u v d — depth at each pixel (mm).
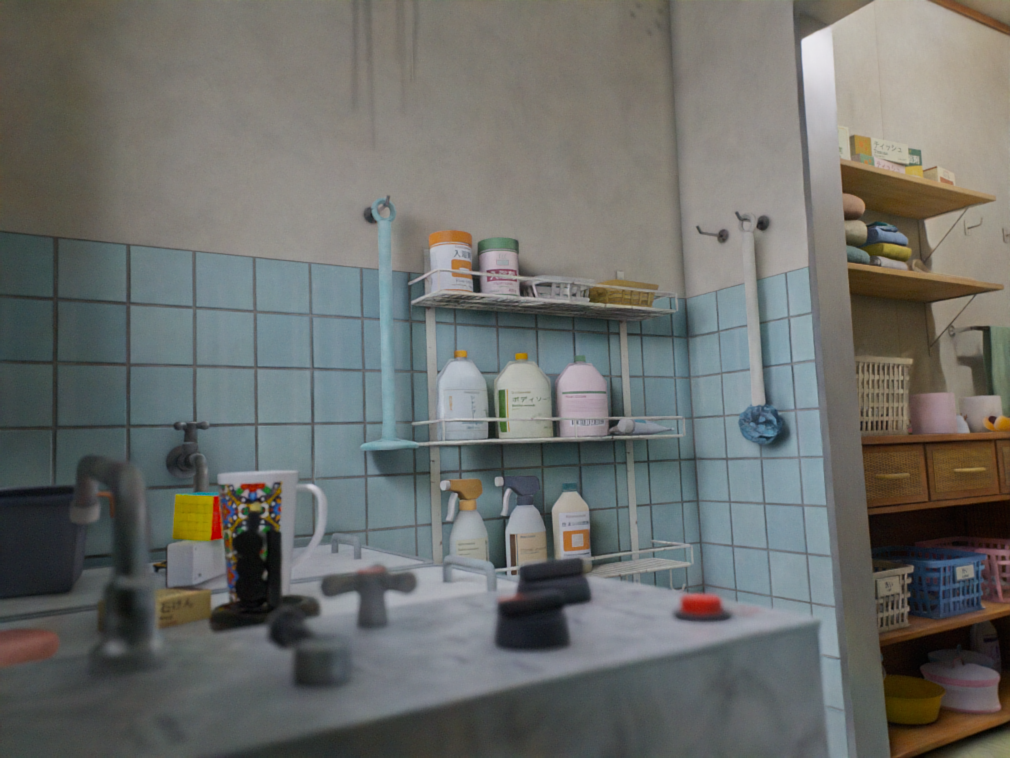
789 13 1859
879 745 1726
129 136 1429
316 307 1577
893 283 2375
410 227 1707
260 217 1537
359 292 1628
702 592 2049
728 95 2011
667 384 2057
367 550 1387
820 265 1787
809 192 1798
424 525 1658
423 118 1751
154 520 1386
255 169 1542
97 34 1419
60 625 843
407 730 357
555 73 1962
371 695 378
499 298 1678
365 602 522
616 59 2075
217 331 1472
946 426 2215
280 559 741
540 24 1952
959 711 2173
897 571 2003
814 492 1775
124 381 1382
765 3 1919
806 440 1793
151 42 1465
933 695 2176
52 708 384
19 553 1043
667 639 464
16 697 407
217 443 1452
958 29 3017
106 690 410
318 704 368
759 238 1918
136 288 1407
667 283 2095
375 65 1701
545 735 394
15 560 1041
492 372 1782
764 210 1907
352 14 1685
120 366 1382
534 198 1891
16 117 1341
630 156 2069
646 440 2005
